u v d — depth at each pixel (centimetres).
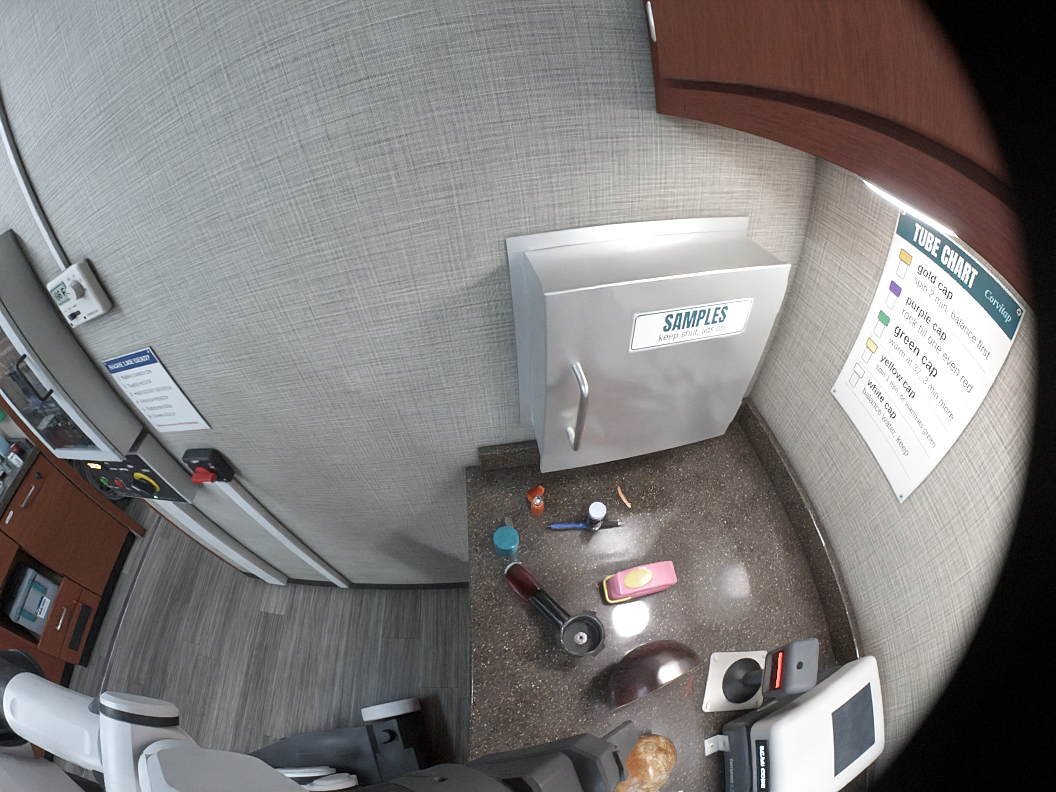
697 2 12.4
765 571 33.1
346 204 38.3
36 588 94.1
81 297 43.6
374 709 80.1
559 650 38.3
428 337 49.5
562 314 33.0
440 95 30.2
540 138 32.1
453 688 94.4
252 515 86.5
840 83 5.5
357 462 69.9
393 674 102.5
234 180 36.4
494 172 35.0
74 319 47.1
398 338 49.9
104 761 9.8
